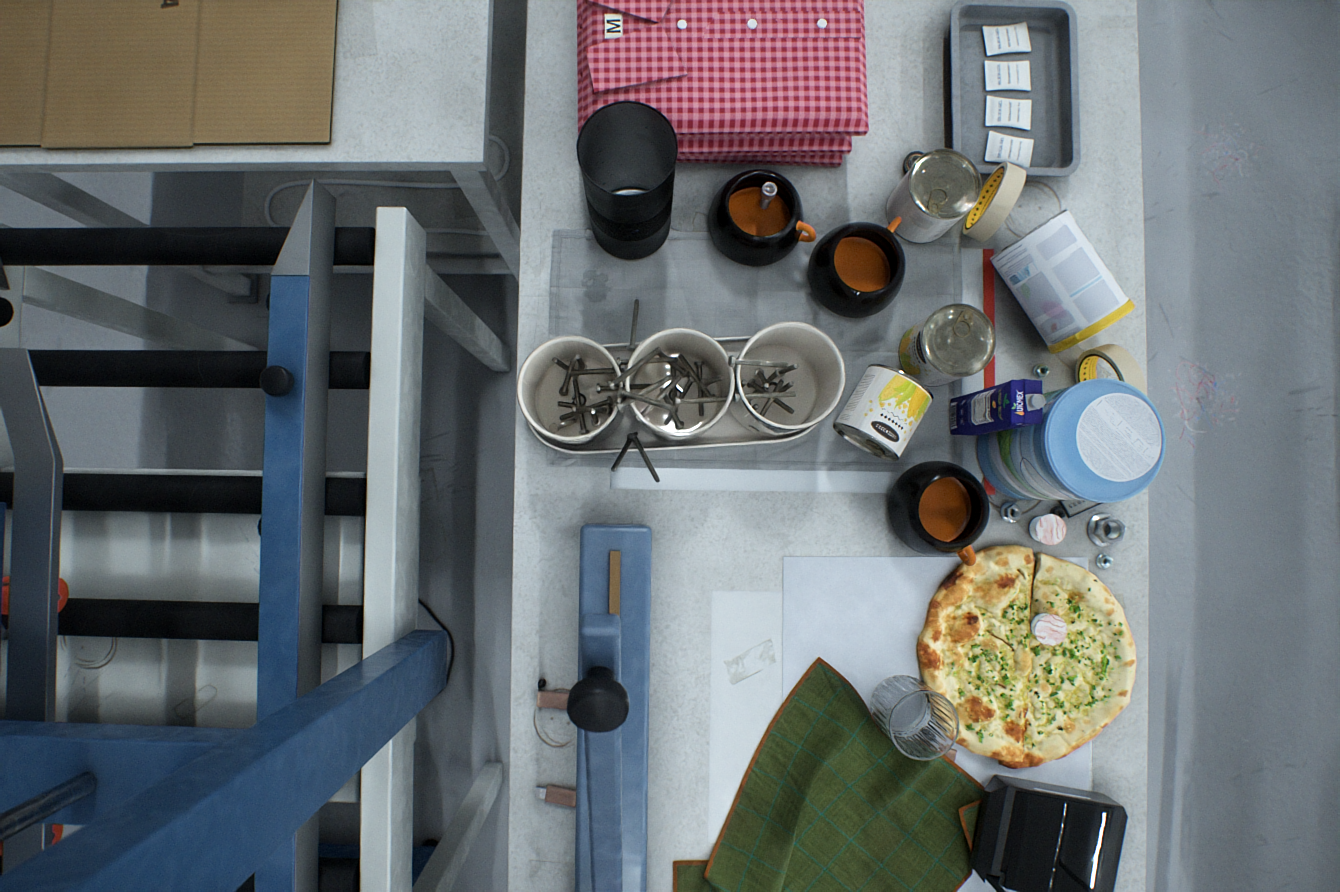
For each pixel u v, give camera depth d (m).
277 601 0.856
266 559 0.858
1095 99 0.945
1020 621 0.908
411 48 0.950
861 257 0.926
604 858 0.729
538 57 0.949
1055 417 0.766
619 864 0.736
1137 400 0.768
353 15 0.952
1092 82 0.946
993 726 0.902
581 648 0.590
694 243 0.939
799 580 0.924
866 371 0.888
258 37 0.943
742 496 0.929
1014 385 0.771
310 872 0.889
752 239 0.874
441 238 1.528
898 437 0.850
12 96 0.941
